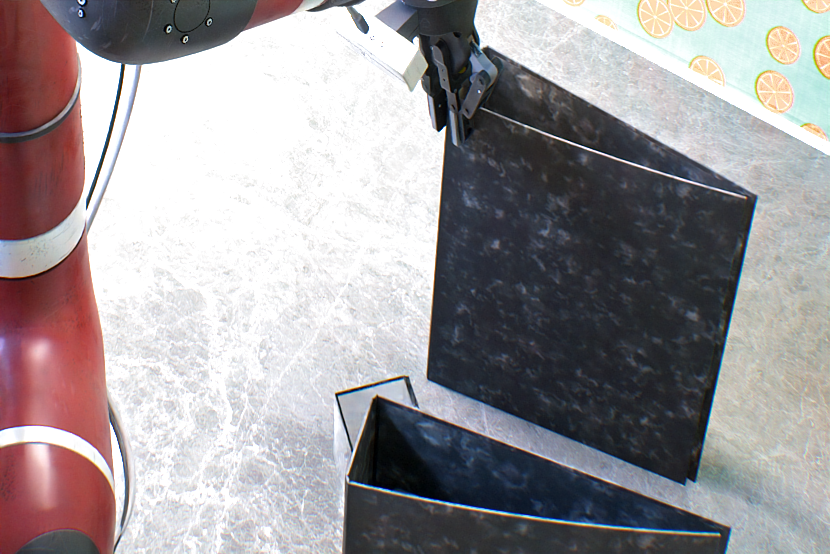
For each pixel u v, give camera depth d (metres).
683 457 1.508
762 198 1.793
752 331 1.659
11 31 1.029
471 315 1.540
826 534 1.489
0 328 1.138
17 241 1.106
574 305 1.471
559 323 1.491
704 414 1.481
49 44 1.052
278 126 1.874
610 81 1.930
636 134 1.393
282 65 1.949
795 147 1.850
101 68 1.945
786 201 1.790
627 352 1.472
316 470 1.538
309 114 1.888
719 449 1.555
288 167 1.826
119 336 1.653
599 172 1.379
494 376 1.567
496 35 1.989
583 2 2.017
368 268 1.719
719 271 1.381
